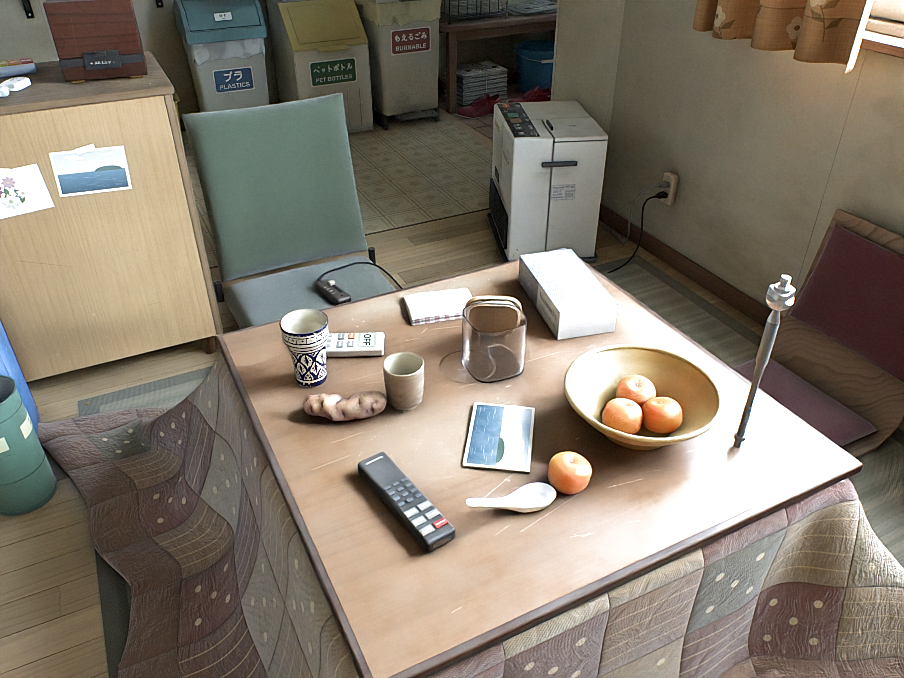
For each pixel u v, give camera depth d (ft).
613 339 4.526
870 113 5.446
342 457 3.668
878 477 5.263
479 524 3.307
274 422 3.890
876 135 5.447
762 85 6.249
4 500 4.908
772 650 3.965
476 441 3.737
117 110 5.155
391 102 11.398
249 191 6.675
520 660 2.983
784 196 6.334
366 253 8.151
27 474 4.892
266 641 3.813
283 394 4.086
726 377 4.204
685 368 3.930
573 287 4.653
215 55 10.247
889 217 5.518
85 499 5.073
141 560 4.600
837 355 5.813
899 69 5.172
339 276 6.895
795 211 6.271
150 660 4.040
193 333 6.293
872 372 5.584
